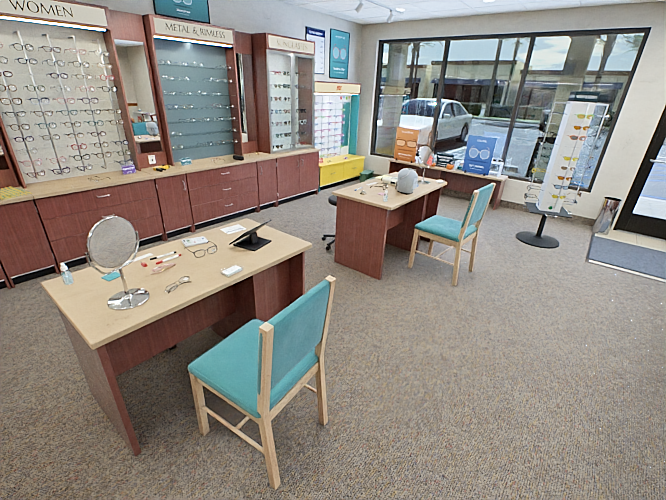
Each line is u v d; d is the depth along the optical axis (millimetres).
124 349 1630
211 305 1972
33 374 2035
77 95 3141
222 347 1632
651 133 4102
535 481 1579
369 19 5469
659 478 1607
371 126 6526
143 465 1579
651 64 3914
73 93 3114
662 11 3726
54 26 2875
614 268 3611
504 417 1891
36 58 2848
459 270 3445
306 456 1650
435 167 5646
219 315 2044
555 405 1976
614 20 3988
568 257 3823
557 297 3049
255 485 1520
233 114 4415
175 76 3768
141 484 1503
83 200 3055
